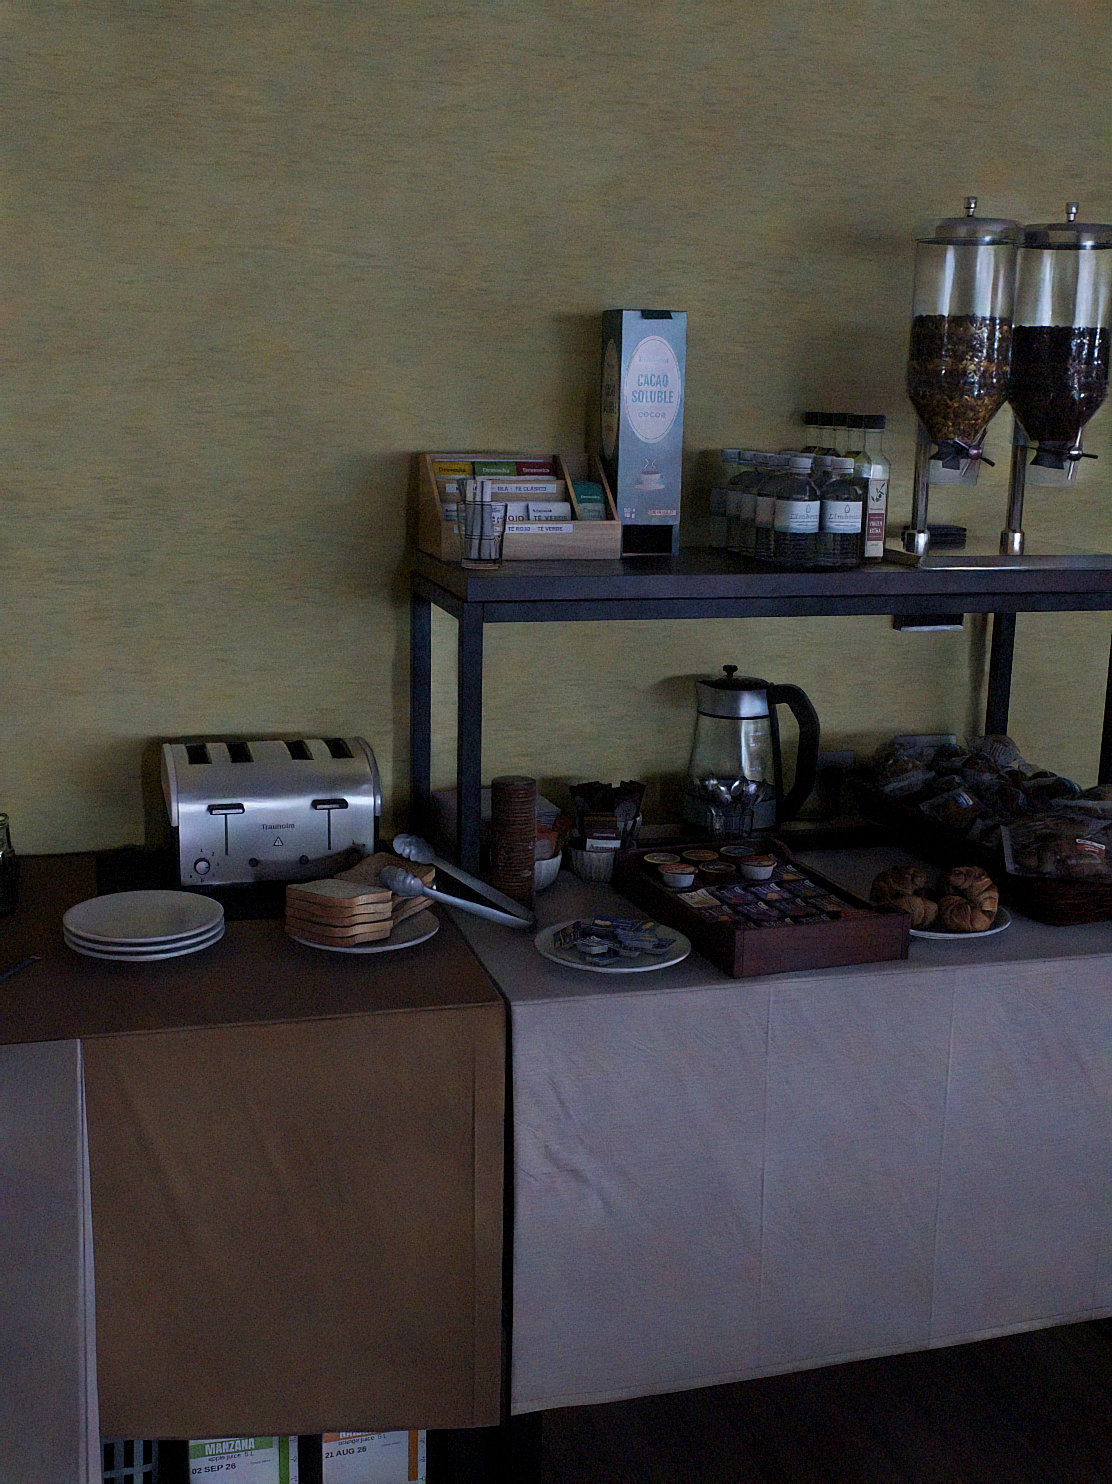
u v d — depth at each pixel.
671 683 2.777
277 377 2.501
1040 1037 2.193
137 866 2.479
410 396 2.560
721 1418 2.440
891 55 2.649
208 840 2.314
